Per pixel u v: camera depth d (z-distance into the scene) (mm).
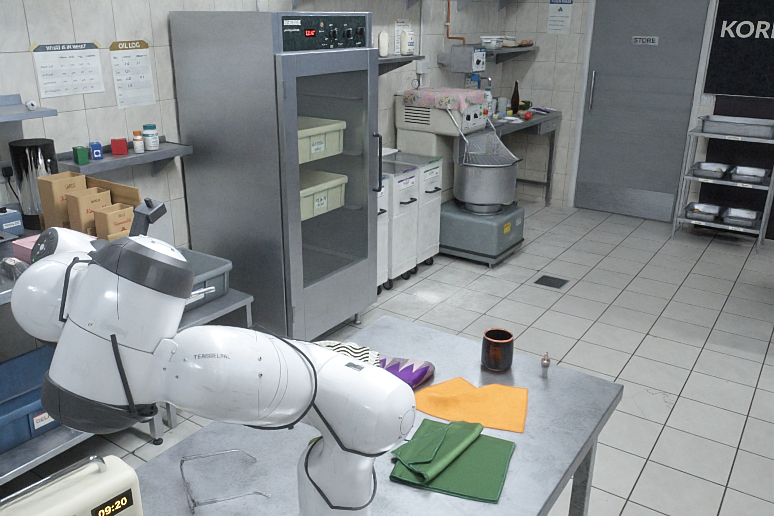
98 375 680
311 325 3433
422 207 4538
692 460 2782
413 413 892
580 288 4513
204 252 3532
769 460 2786
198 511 1196
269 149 3056
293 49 2978
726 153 5506
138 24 3100
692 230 5747
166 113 3327
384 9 4650
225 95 3117
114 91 3067
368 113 3476
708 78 5413
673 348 3715
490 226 4691
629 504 2529
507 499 1232
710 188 5649
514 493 1248
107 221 2439
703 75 5435
